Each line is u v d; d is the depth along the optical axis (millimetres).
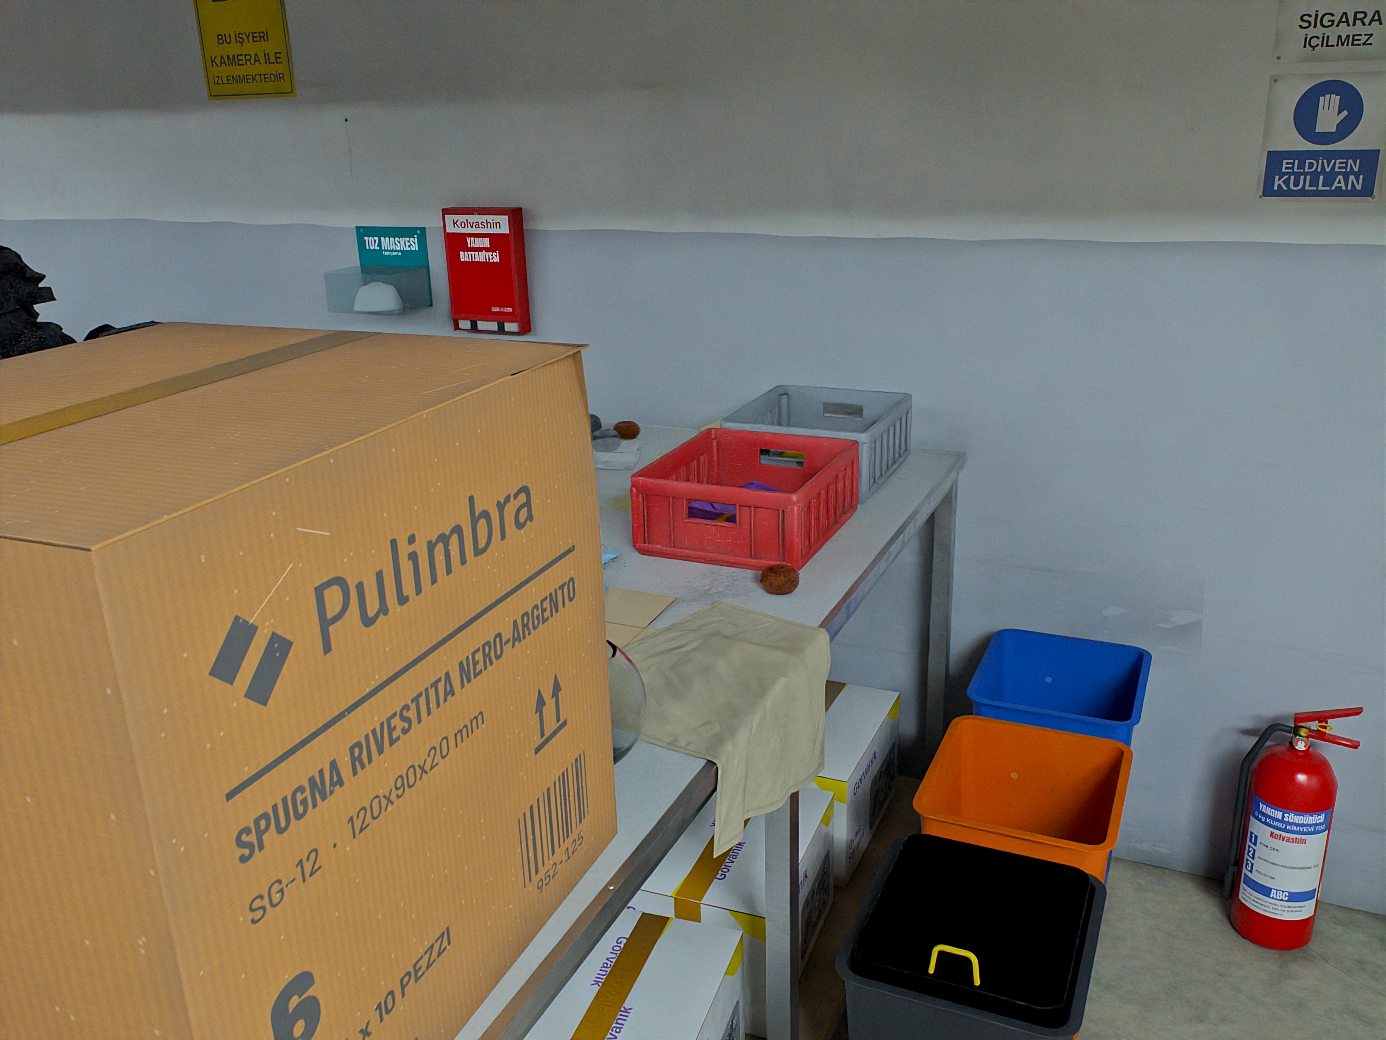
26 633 634
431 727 892
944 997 1547
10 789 686
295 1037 778
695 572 1925
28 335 2637
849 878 2417
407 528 838
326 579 762
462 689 928
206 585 666
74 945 711
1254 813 2367
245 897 721
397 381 937
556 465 1036
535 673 1035
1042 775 2201
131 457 748
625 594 1832
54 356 1082
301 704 751
